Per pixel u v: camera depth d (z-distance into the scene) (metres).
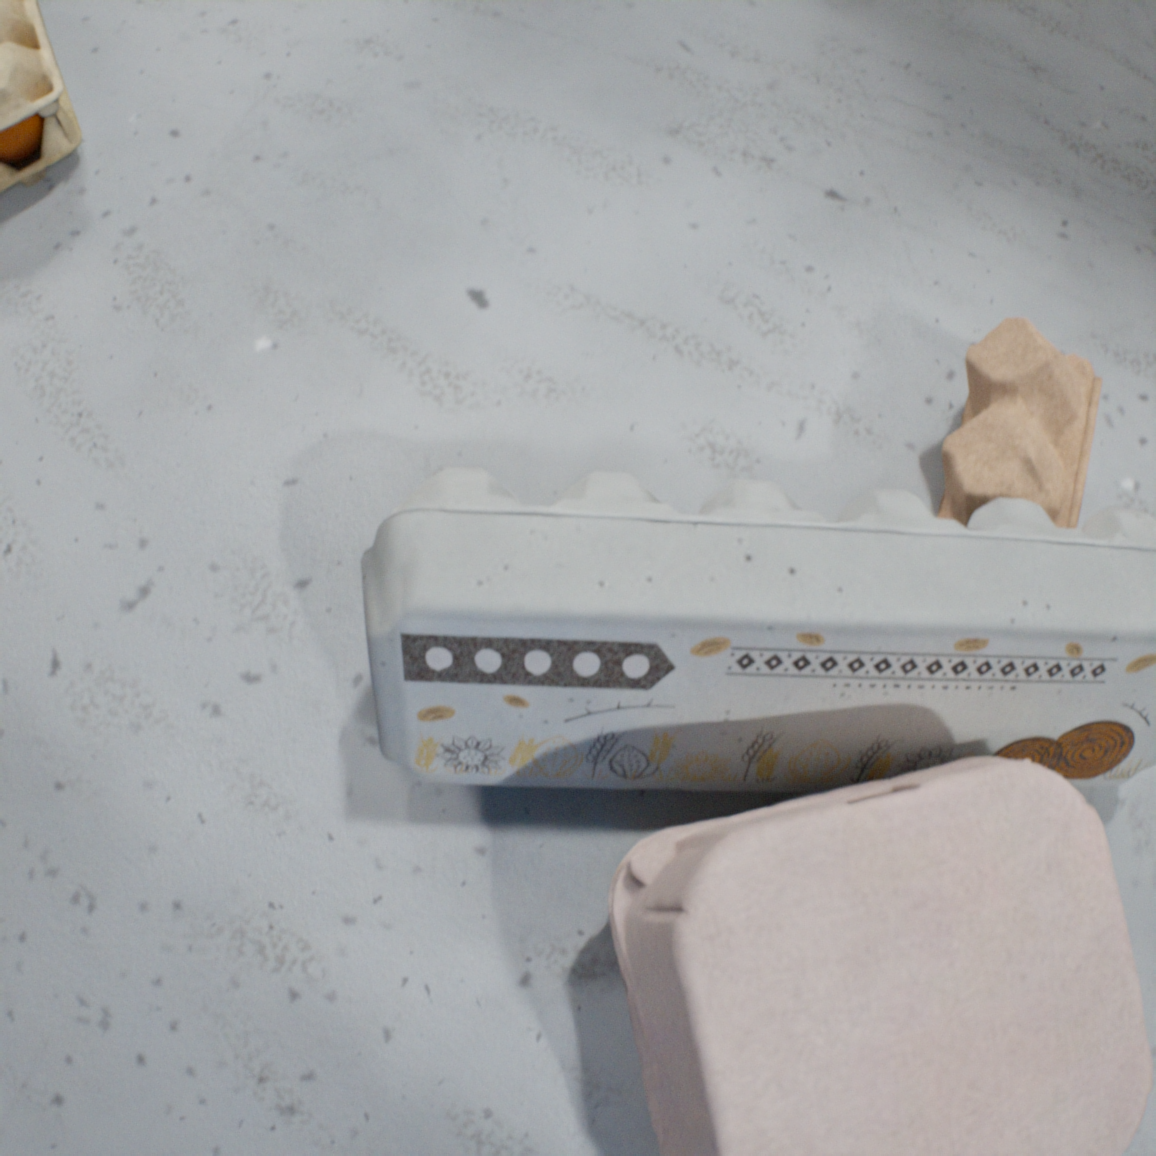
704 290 0.493
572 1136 0.371
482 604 0.332
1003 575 0.344
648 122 0.528
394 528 0.345
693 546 0.344
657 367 0.478
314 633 0.431
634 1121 0.374
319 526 0.446
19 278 0.483
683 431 0.468
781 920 0.295
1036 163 0.538
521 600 0.332
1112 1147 0.273
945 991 0.289
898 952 0.293
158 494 0.447
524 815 0.411
